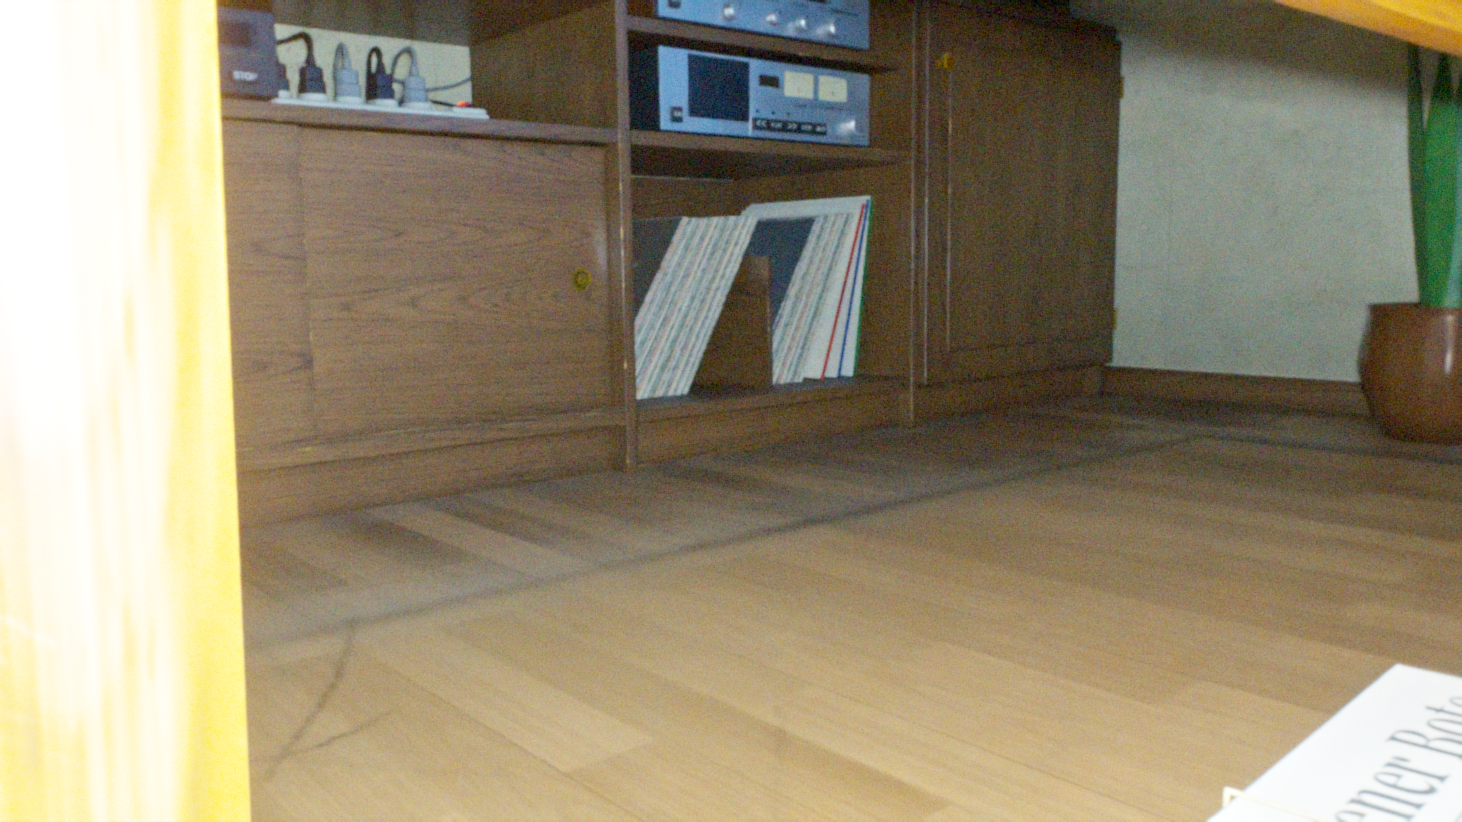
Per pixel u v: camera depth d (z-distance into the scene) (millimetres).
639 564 1111
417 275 1394
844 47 1849
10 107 124
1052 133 2124
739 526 1265
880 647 863
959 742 691
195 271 138
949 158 1941
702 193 2204
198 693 143
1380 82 1996
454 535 1243
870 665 825
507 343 1484
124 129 131
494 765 669
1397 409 1755
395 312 1380
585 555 1149
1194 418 2051
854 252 1980
